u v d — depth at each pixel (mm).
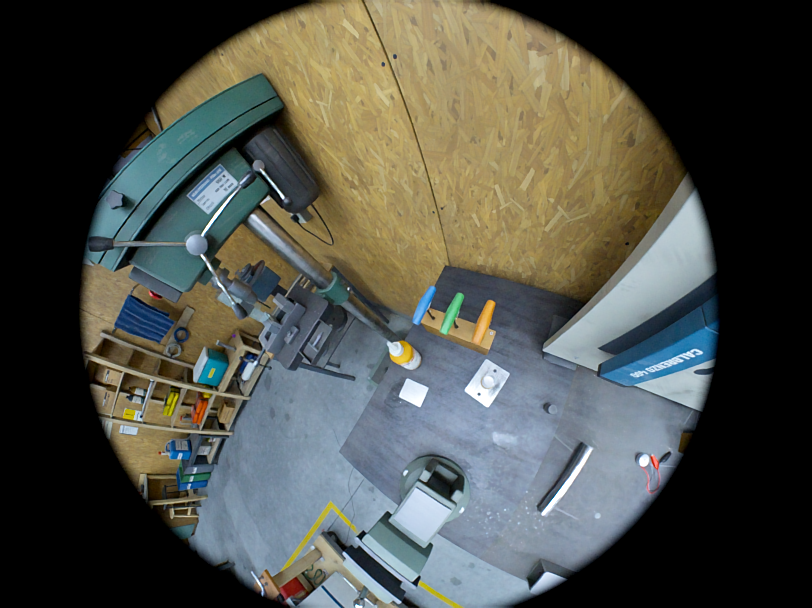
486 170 253
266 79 191
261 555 764
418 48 121
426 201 387
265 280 1068
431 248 541
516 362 355
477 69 123
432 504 200
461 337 374
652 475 115
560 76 85
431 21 85
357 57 148
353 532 813
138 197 128
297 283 990
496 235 367
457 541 210
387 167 346
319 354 465
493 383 325
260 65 165
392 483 318
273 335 503
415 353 396
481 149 224
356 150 332
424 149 272
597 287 295
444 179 312
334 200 548
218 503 1185
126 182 102
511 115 157
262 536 886
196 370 1321
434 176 317
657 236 60
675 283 64
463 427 334
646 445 151
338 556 622
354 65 161
